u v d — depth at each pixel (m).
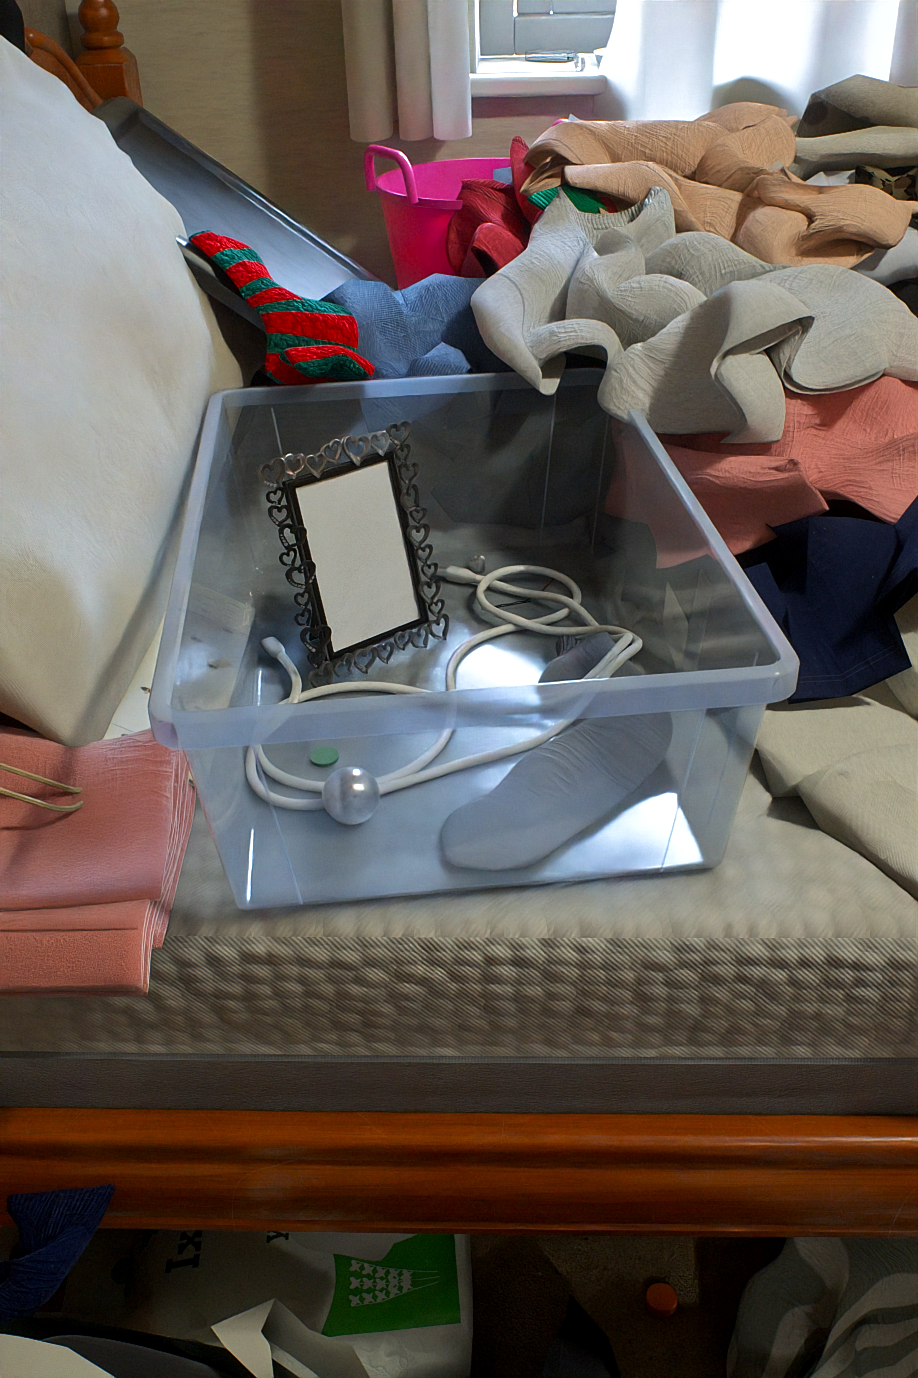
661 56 1.737
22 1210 0.969
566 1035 0.903
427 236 1.668
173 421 1.129
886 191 1.461
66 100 1.237
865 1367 1.093
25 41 1.498
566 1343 1.070
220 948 0.871
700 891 0.878
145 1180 0.960
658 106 1.772
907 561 1.009
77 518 0.951
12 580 0.883
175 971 0.881
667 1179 0.939
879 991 0.869
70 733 0.916
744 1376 1.133
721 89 1.872
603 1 2.060
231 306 1.285
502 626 1.173
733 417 1.131
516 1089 0.935
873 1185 0.936
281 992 0.887
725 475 1.099
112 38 1.822
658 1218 0.964
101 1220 0.961
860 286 1.168
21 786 0.897
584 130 1.510
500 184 1.597
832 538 1.057
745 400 1.066
